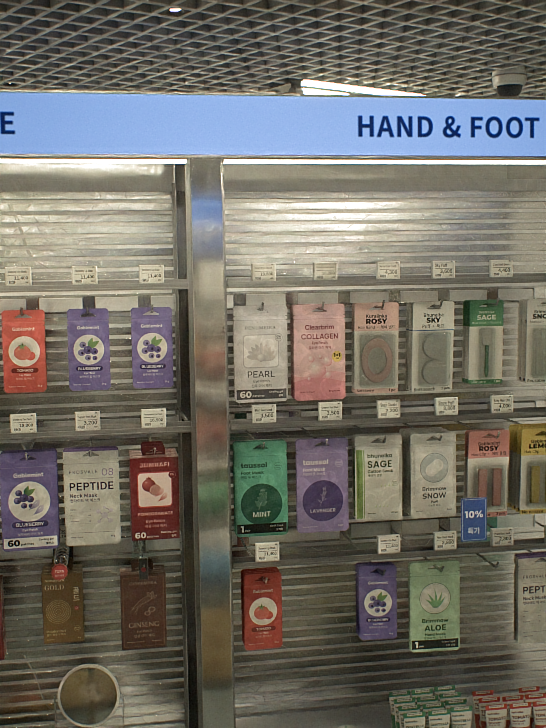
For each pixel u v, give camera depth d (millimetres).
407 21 2902
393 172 2698
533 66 3545
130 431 1888
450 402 1996
